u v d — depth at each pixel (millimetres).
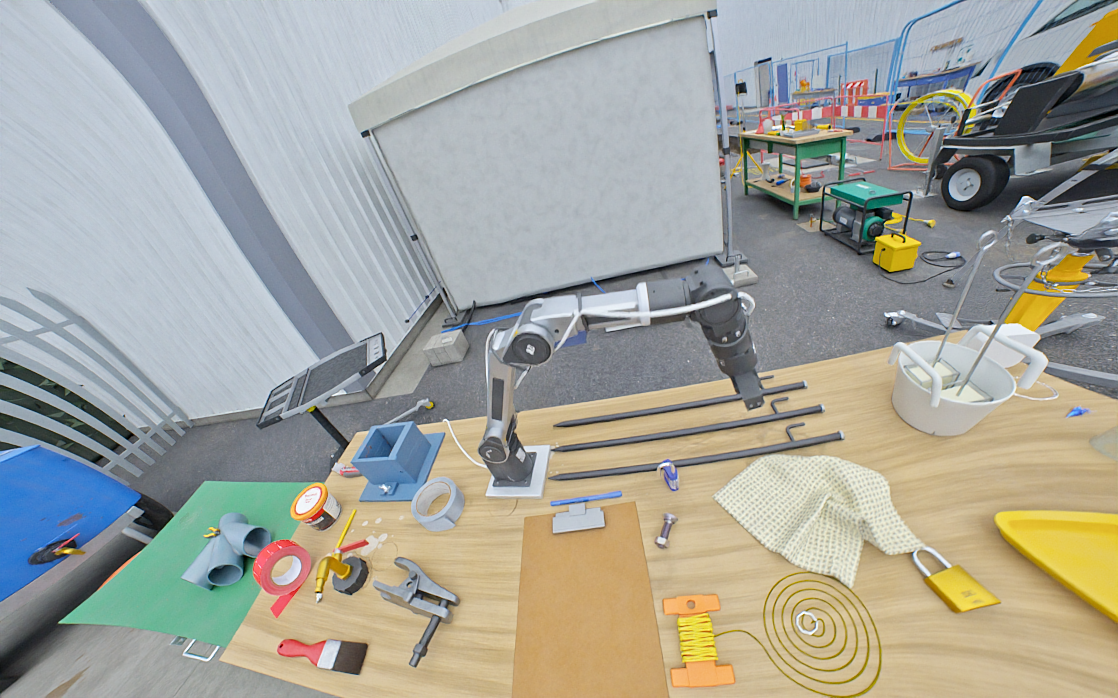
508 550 596
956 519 389
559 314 443
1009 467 413
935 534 386
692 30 2103
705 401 733
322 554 679
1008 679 283
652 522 565
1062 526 345
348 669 453
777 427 637
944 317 1375
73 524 1512
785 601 401
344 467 883
